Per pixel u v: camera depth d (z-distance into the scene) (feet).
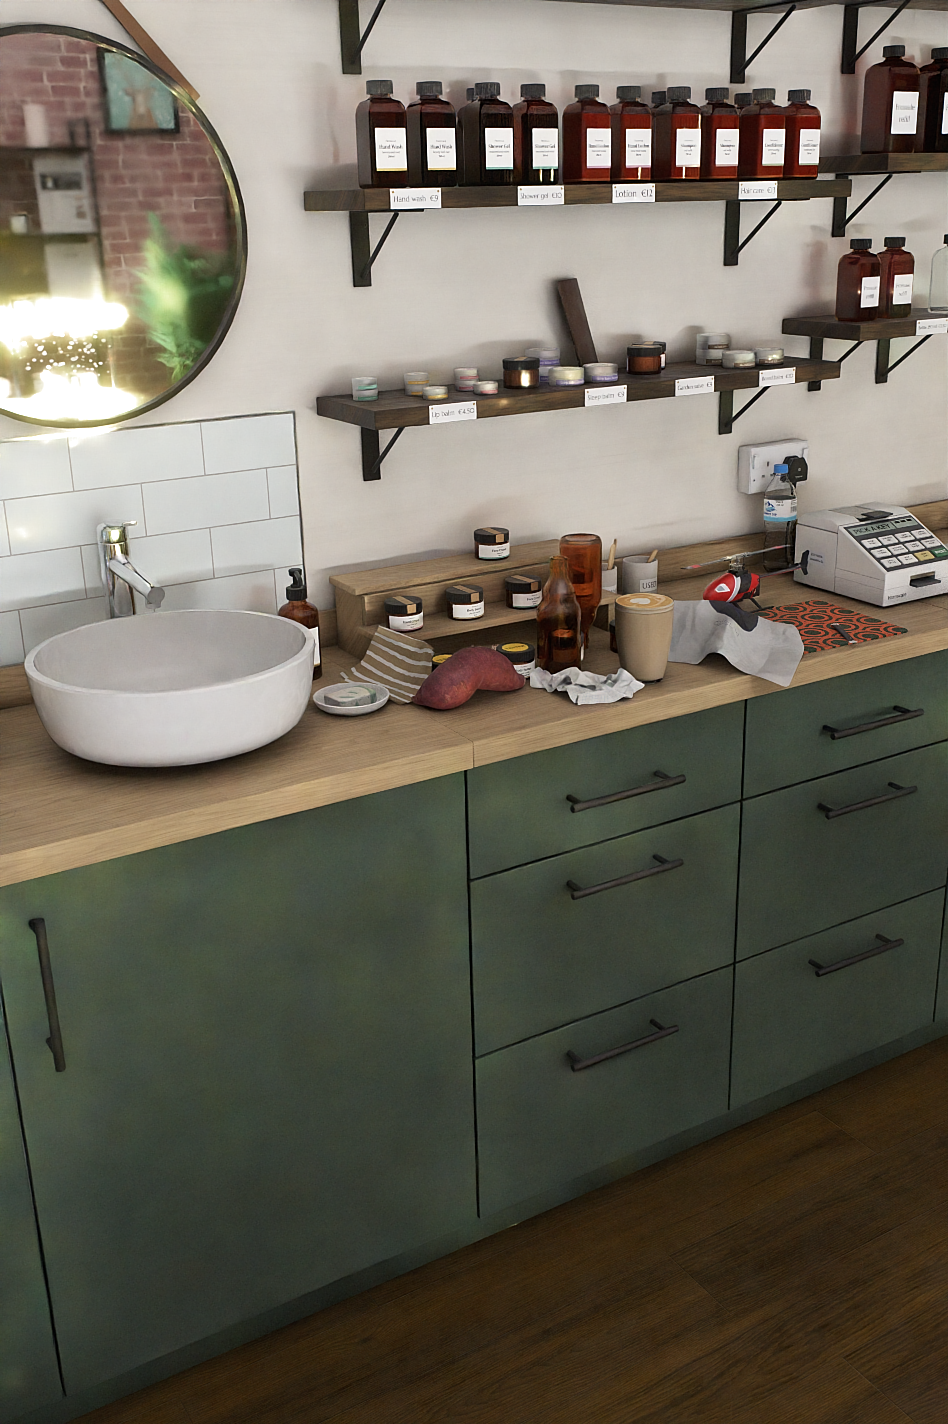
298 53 6.693
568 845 6.771
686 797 7.092
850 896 7.980
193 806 5.627
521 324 7.733
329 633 7.585
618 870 6.988
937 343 9.432
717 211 8.204
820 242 8.669
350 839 6.109
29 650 6.813
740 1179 7.931
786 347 8.760
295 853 5.983
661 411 8.394
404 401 6.981
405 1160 6.787
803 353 8.845
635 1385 6.576
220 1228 6.325
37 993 5.543
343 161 6.954
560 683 6.831
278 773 5.932
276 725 5.984
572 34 7.409
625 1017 7.303
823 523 8.296
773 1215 7.646
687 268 8.205
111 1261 6.071
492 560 7.671
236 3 6.483
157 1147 6.032
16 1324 5.911
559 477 8.144
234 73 6.565
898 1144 8.189
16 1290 5.866
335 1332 6.929
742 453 8.767
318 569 7.503
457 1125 6.900
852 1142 8.216
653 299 8.141
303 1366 6.731
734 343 8.538
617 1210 7.713
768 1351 6.750
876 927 8.181
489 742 6.272
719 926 7.483
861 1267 7.261
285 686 5.942
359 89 6.896
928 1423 6.335
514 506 8.039
